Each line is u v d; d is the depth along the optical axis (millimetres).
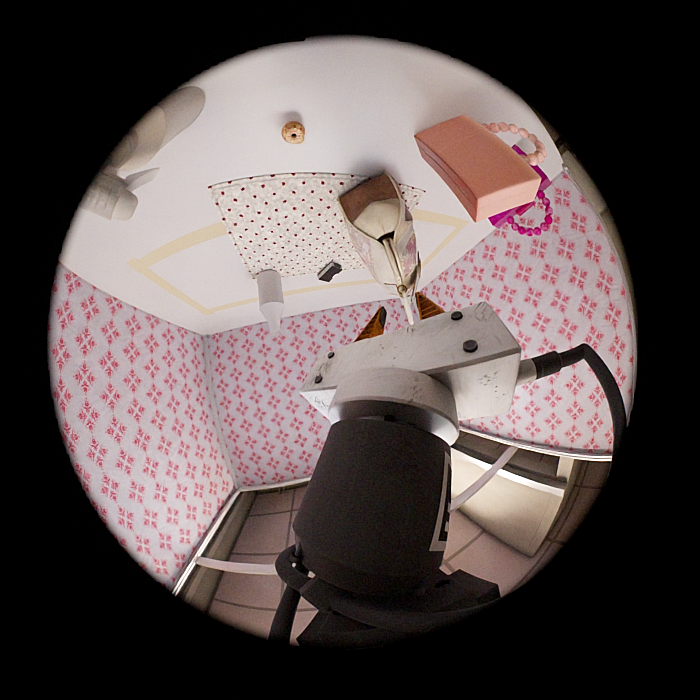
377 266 327
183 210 185
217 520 387
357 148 190
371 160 216
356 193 262
